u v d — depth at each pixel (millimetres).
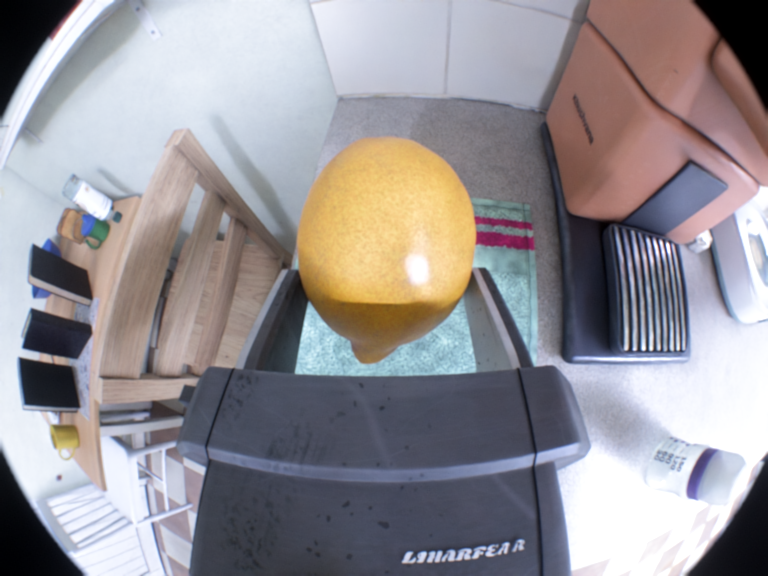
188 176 343
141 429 795
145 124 348
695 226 165
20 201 357
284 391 58
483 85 289
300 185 584
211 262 796
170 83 275
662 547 530
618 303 187
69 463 498
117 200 626
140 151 422
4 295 316
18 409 300
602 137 154
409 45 248
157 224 294
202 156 358
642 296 185
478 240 256
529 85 269
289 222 772
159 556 802
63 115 227
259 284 757
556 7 151
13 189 303
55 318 340
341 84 314
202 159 361
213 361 494
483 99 310
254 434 50
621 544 141
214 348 493
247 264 779
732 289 173
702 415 167
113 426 644
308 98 347
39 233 495
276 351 89
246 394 57
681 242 200
